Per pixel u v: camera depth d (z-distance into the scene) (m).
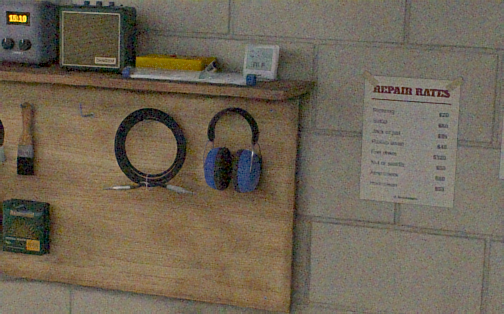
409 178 2.548
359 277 2.625
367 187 2.583
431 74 2.497
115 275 2.801
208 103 2.648
